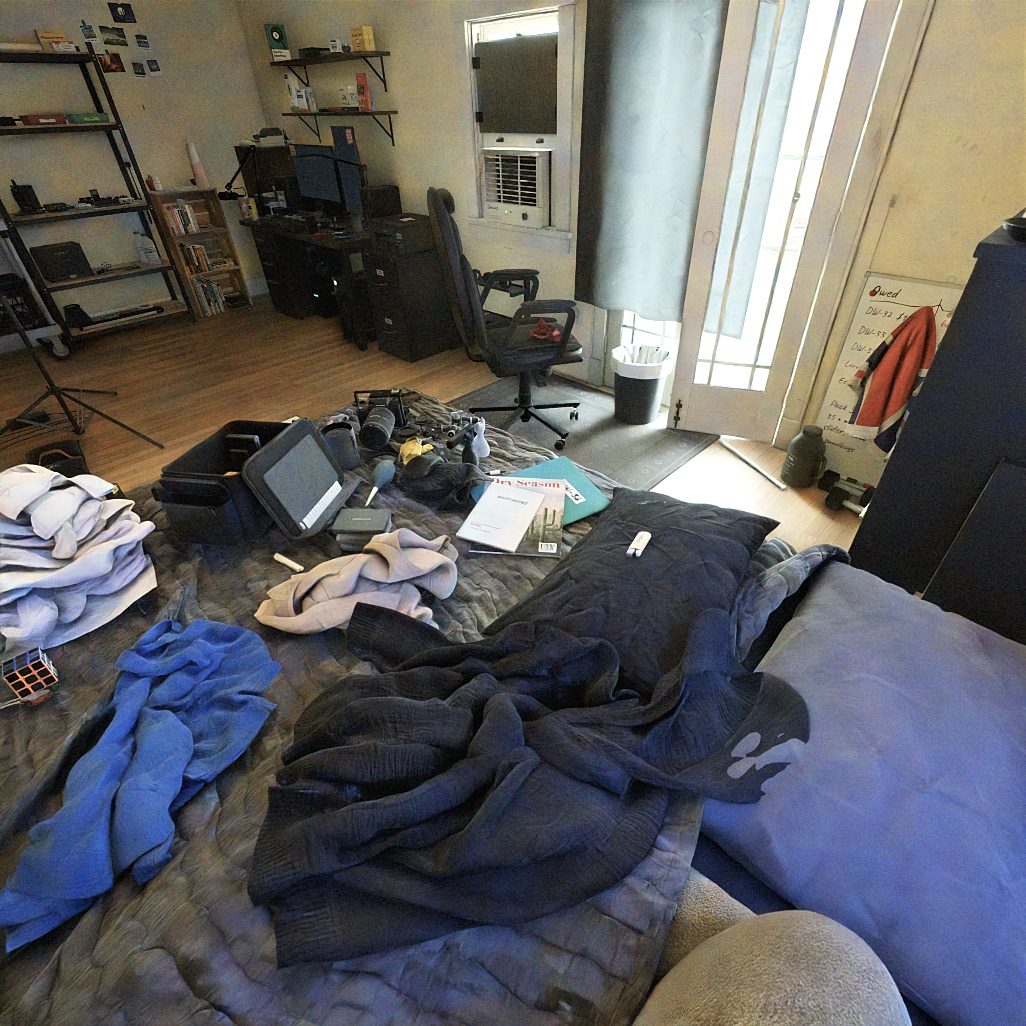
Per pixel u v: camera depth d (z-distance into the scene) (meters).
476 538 1.289
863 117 1.999
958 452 1.116
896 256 2.118
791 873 0.685
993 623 1.130
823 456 2.379
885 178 2.037
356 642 1.006
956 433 1.104
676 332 2.920
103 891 0.690
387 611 1.001
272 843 0.638
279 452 1.308
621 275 2.918
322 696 0.891
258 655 1.006
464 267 2.245
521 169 3.089
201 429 3.111
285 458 1.314
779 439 2.756
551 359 2.501
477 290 2.319
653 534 1.075
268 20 4.132
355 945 0.575
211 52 4.337
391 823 0.648
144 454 2.900
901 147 1.968
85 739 0.906
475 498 1.415
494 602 1.152
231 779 0.850
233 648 1.048
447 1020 0.581
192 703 0.945
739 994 0.471
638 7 2.283
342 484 1.497
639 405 2.922
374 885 0.609
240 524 1.270
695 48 2.213
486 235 3.537
